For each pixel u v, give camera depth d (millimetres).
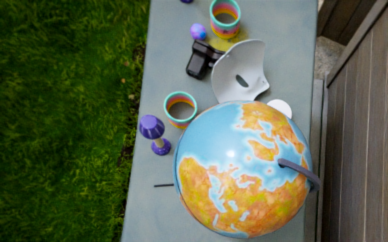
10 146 1452
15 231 1407
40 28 1556
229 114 578
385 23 1160
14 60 1520
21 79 1491
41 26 1547
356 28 1635
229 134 555
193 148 569
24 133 1435
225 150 548
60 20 1575
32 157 1466
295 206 615
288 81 934
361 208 1189
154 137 715
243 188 550
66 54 1559
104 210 1494
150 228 819
